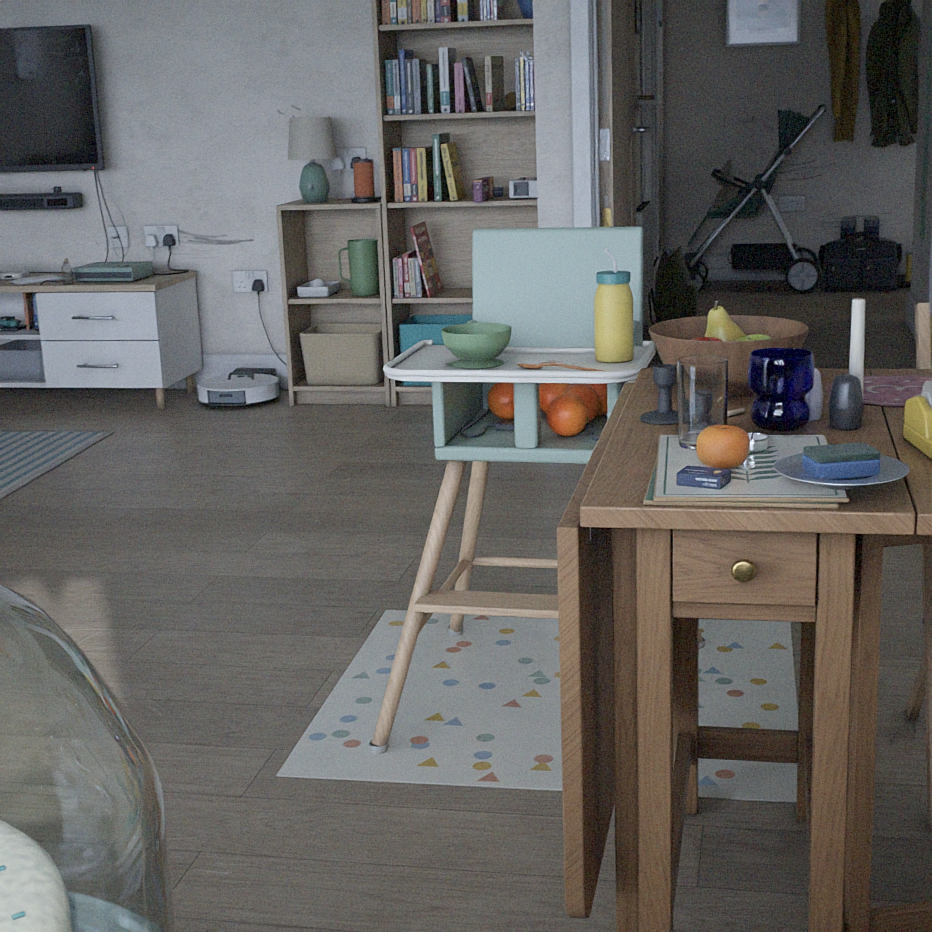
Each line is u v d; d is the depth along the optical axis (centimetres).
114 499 452.2
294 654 323.2
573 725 169.5
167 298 574.2
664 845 176.6
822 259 823.0
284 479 468.1
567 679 168.1
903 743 270.2
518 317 294.3
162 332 570.0
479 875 230.6
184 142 590.5
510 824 246.0
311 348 570.9
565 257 290.7
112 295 565.9
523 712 288.6
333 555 390.5
